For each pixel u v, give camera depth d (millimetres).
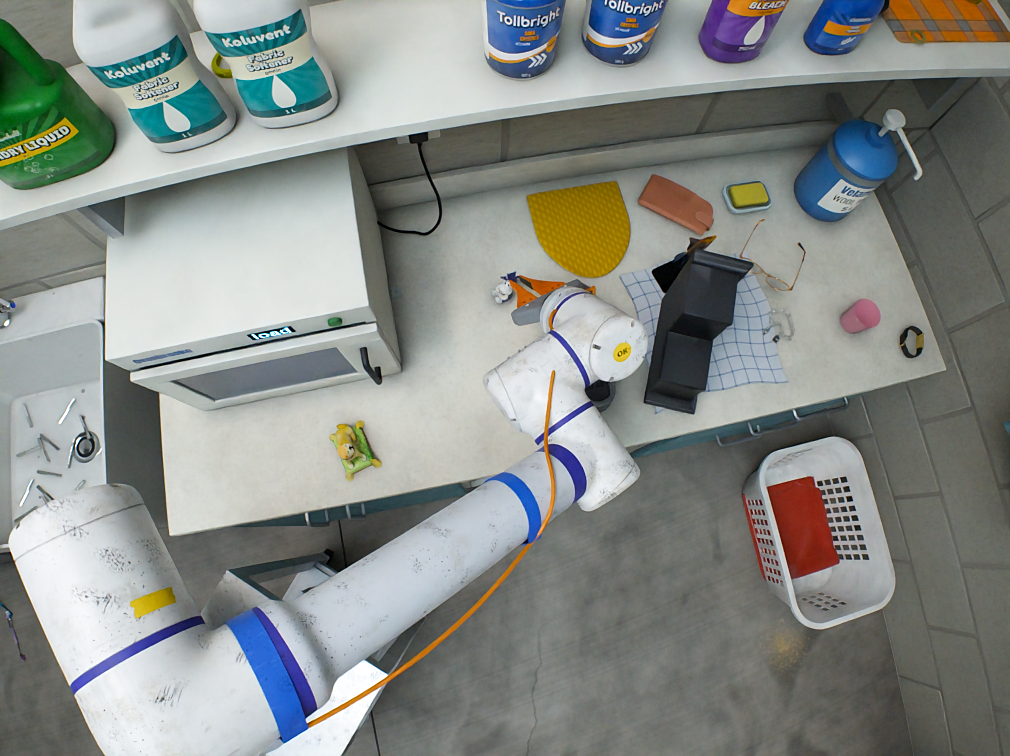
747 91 1067
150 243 832
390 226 1196
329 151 876
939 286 1387
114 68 498
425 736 1727
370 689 490
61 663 384
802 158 1261
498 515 617
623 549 1891
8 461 1384
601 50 661
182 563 1856
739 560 1882
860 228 1215
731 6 603
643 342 778
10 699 1706
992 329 1236
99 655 377
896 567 1740
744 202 1195
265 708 416
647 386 1097
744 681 1776
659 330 1103
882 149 1017
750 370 1122
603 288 1165
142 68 509
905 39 709
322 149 663
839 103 1091
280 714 424
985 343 1265
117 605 396
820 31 665
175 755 370
